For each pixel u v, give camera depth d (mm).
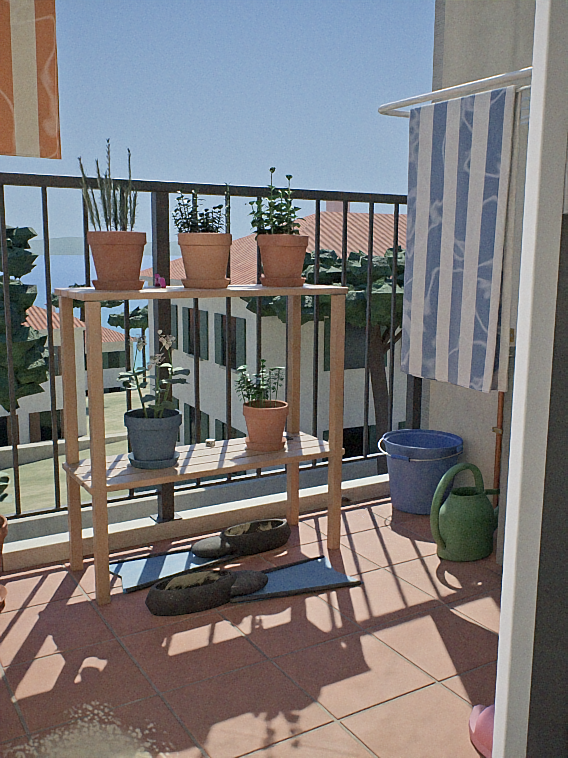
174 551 2149
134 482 1848
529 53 2250
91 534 2173
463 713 1426
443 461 2451
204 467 1969
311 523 2414
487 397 2506
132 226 1900
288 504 2393
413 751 1317
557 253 813
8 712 1419
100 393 1769
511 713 888
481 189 1895
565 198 807
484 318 1914
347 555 2163
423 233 2093
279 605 1855
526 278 808
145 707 1437
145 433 1924
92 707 1436
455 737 1355
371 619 1788
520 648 879
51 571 2041
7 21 1584
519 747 906
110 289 1840
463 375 1993
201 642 1677
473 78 2447
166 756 1299
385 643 1680
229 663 1593
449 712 1429
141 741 1338
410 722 1398
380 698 1472
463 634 1721
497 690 894
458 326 2004
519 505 843
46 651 1635
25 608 1835
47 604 1851
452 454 2466
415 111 2087
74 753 1303
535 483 850
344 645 1669
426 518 2467
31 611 1815
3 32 1583
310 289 2029
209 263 1954
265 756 1301
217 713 1420
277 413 2106
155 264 2167
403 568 2077
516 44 2289
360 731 1370
